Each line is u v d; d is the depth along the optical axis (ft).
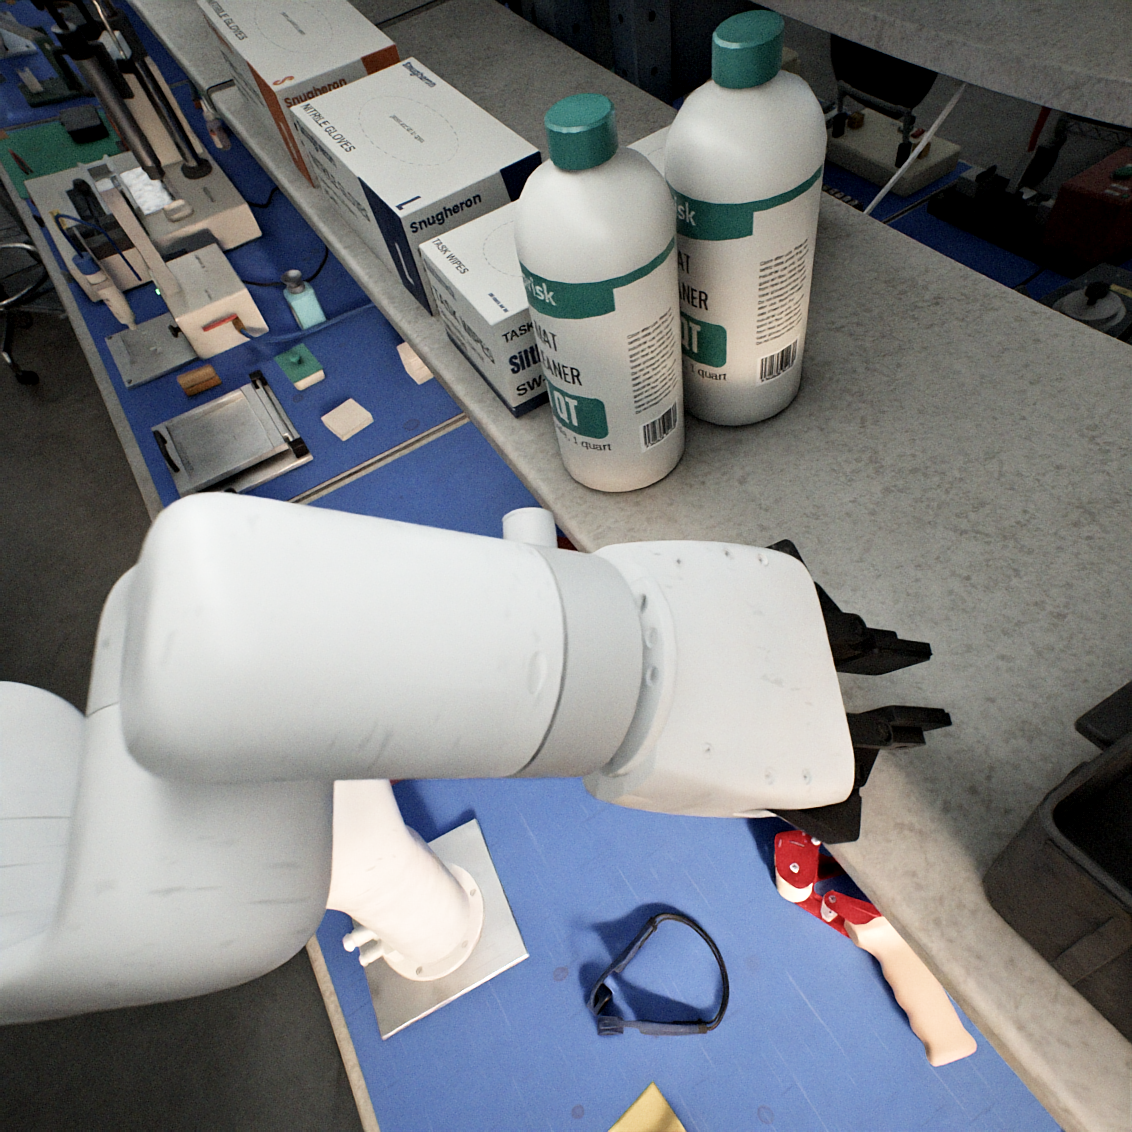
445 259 1.908
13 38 9.025
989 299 1.936
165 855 0.761
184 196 6.444
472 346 1.974
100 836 0.776
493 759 0.767
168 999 0.808
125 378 5.579
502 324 1.751
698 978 2.933
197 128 7.770
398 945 2.850
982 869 1.212
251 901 0.776
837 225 2.200
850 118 6.035
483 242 1.927
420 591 0.696
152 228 6.213
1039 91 2.120
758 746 0.918
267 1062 5.799
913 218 5.608
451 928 2.957
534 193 1.336
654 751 0.850
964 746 1.320
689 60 3.327
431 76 2.448
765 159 1.363
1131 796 1.209
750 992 2.886
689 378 1.766
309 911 0.832
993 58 2.178
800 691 0.985
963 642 1.427
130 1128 5.746
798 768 0.945
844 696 1.398
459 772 0.774
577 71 2.970
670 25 3.199
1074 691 1.350
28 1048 6.153
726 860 3.153
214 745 0.625
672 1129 2.664
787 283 1.550
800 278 1.566
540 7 3.192
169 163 6.758
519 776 0.828
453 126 2.250
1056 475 1.610
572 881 3.190
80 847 0.787
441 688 0.695
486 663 0.715
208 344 5.579
